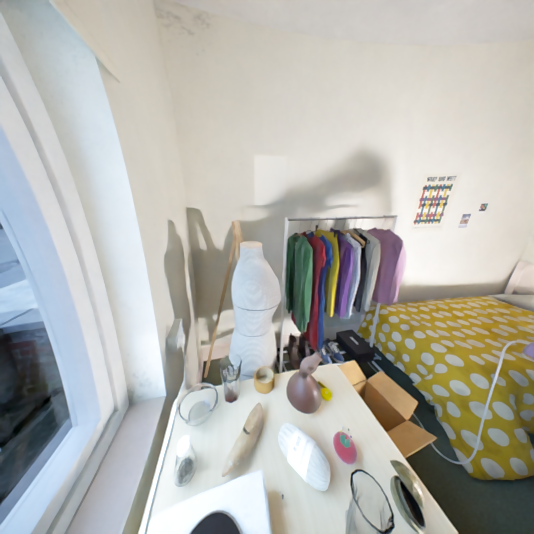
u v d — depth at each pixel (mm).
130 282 700
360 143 1799
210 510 500
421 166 1997
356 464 631
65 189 556
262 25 1428
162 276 874
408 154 1931
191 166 1556
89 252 620
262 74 1497
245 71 1470
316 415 742
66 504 585
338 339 2112
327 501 566
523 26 1724
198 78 1424
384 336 1940
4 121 461
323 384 856
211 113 1491
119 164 599
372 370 1996
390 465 637
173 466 624
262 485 529
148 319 753
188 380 1349
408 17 1462
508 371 1447
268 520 488
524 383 1421
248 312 863
